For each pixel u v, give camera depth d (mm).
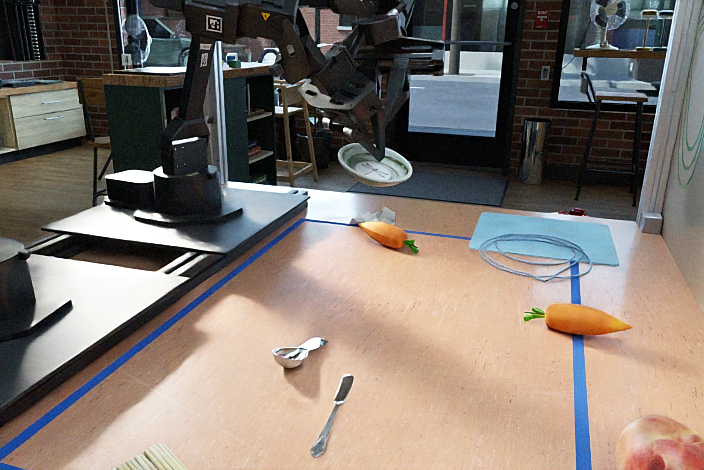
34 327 718
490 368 746
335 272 1030
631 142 4494
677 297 955
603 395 694
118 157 2847
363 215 1310
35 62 5553
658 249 1165
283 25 643
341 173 4842
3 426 624
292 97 4153
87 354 733
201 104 1127
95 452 588
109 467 568
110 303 797
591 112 4516
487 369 743
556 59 4559
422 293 954
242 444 603
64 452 587
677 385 716
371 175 748
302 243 1165
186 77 1081
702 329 853
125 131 2789
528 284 994
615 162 4349
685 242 1050
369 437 616
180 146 1132
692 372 744
